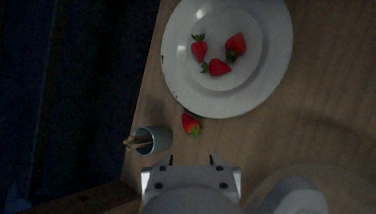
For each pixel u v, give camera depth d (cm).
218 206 13.2
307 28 30.6
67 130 199.9
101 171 193.4
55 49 166.5
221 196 14.4
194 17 38.4
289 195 12.8
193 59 39.3
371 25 27.1
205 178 18.1
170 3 42.4
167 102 42.9
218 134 37.6
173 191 14.4
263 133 33.8
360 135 27.7
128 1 175.3
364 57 27.5
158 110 44.0
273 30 31.4
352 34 28.1
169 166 20.1
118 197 43.8
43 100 170.8
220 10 36.6
